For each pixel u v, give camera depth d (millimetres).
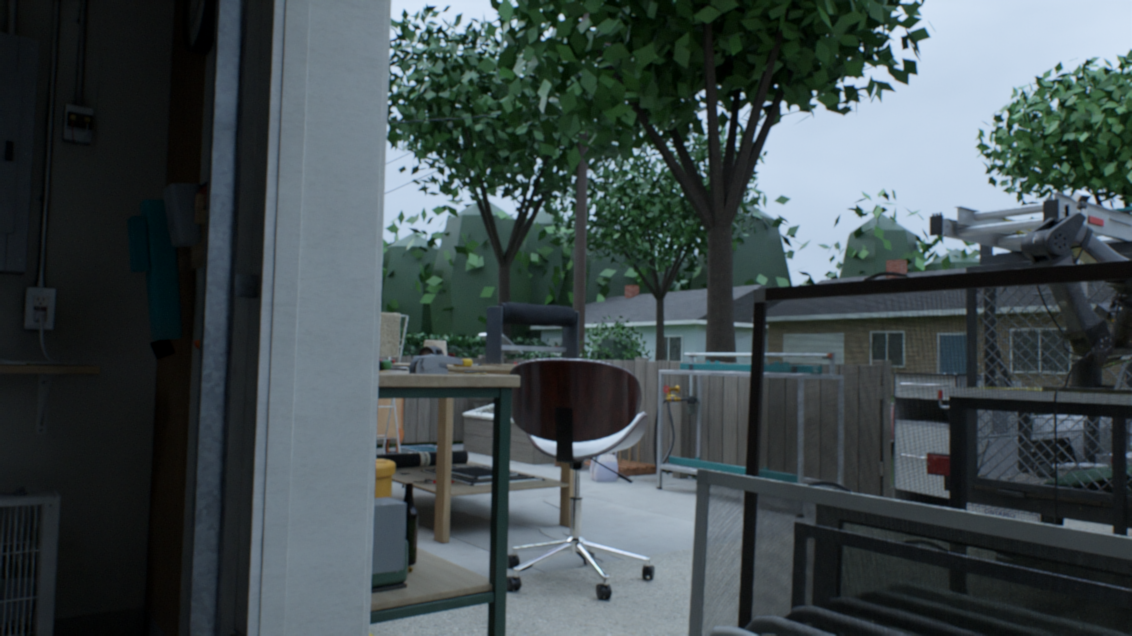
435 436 8486
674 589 3236
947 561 935
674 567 3589
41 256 2228
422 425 8401
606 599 3078
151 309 1994
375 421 1687
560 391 3136
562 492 4462
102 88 2347
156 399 2390
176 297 2005
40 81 2258
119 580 2336
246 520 1608
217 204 1577
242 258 1726
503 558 2090
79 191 2306
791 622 1002
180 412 2126
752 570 1154
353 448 1641
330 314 1621
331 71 1637
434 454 5043
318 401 1601
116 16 2374
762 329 1182
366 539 1652
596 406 3130
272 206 1552
